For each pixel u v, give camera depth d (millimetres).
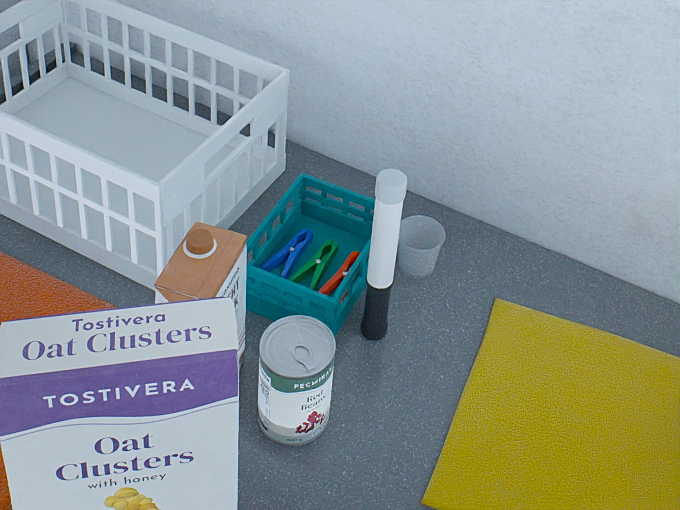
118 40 1508
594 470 1037
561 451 1052
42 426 783
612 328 1203
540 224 1298
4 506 934
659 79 1125
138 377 778
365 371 1115
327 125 1391
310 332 1021
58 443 797
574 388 1120
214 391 808
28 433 783
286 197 1234
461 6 1201
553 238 1299
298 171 1378
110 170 1111
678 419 1100
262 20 1357
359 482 1003
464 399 1091
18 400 762
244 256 1012
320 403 1011
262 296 1150
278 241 1251
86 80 1477
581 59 1159
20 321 800
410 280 1234
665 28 1093
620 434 1077
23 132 1153
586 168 1225
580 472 1034
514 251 1294
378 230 1064
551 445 1057
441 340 1162
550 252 1299
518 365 1139
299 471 1006
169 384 791
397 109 1320
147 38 1377
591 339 1179
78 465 817
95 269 1196
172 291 941
